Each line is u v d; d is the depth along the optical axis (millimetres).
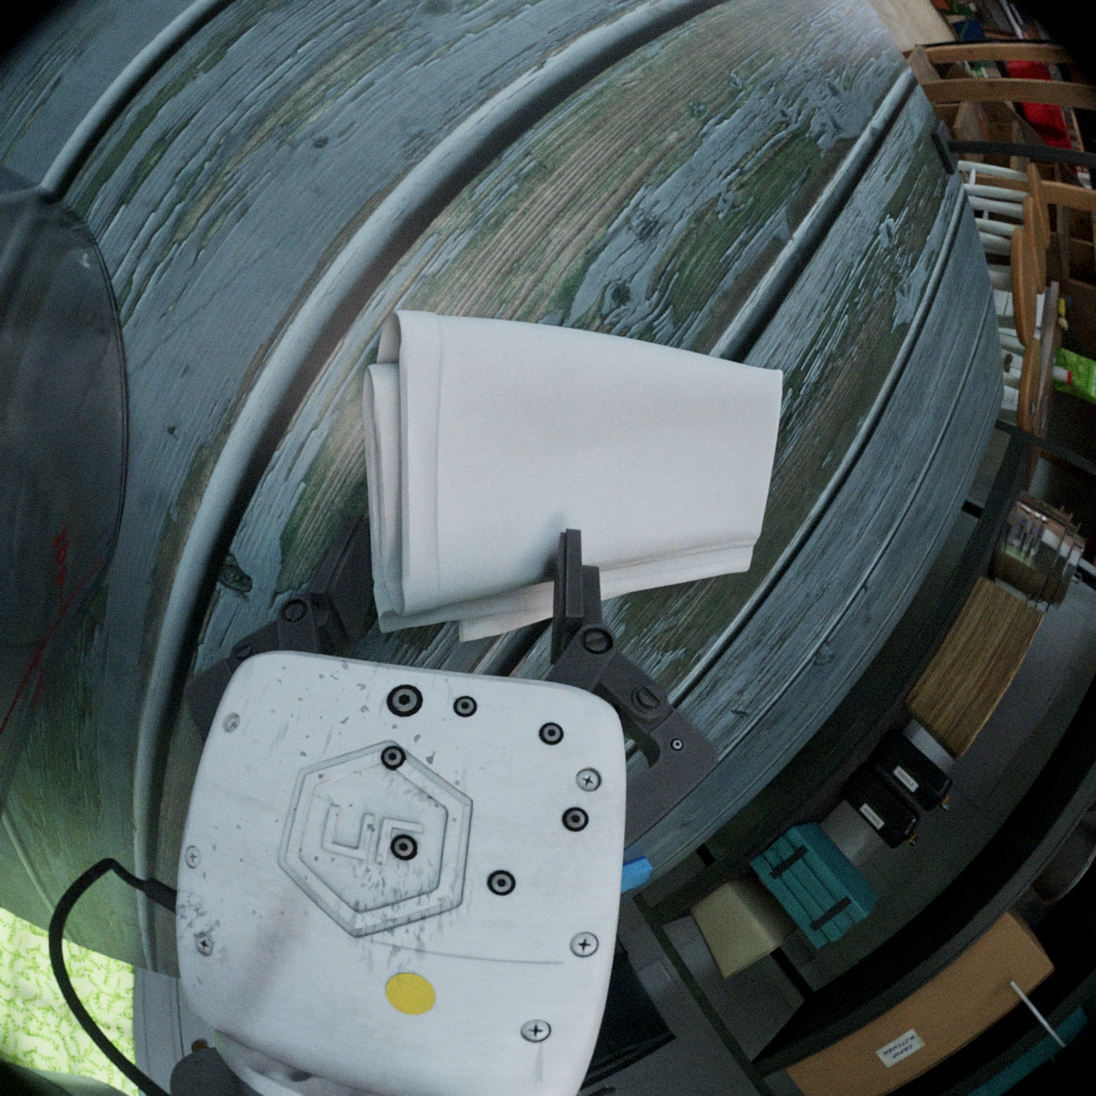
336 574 133
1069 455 533
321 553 199
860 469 329
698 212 182
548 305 185
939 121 166
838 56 128
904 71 132
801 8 98
